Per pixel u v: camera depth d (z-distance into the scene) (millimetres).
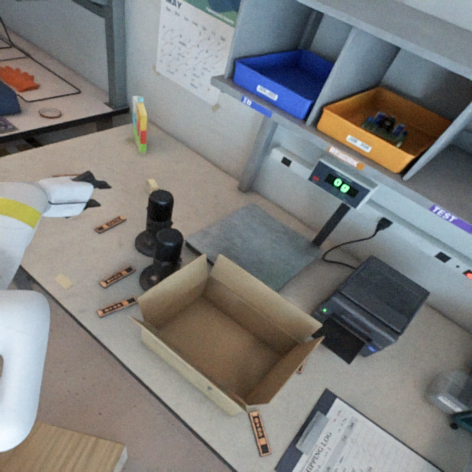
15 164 1119
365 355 908
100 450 786
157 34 1181
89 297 870
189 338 849
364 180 886
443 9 692
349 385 867
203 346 843
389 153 621
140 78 1361
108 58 1319
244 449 720
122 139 1335
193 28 1078
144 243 993
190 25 1078
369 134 620
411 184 626
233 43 687
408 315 891
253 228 1105
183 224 1108
